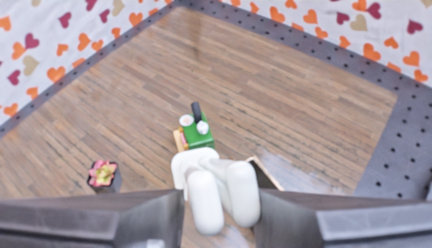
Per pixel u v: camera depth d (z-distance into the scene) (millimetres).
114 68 887
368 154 672
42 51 790
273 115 754
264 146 698
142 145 710
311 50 912
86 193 634
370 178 635
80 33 868
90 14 867
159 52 925
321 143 697
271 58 890
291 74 845
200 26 1004
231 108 773
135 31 1005
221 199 137
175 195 105
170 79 847
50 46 804
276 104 777
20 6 680
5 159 692
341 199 66
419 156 662
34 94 824
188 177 107
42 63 805
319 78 832
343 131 716
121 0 936
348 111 755
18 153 703
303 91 803
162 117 762
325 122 735
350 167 654
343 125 727
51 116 777
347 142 696
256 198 106
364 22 825
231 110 769
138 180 652
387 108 757
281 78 836
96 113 778
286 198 74
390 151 675
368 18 809
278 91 805
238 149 696
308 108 765
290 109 765
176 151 697
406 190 610
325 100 780
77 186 644
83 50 904
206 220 102
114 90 829
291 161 671
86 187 643
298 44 934
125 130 740
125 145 712
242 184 105
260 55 899
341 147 688
